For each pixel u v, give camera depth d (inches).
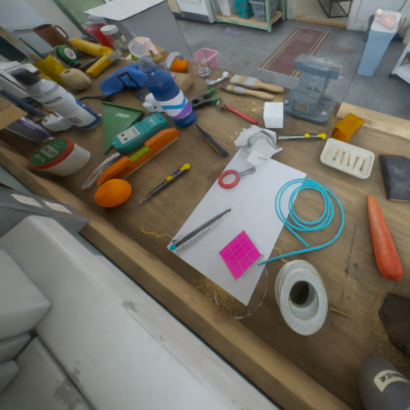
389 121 20.22
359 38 104.27
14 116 9.01
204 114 23.01
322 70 19.13
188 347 5.54
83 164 19.15
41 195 14.51
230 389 4.96
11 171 15.96
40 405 4.69
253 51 100.91
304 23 118.85
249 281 12.93
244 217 15.49
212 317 10.44
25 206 8.99
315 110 20.90
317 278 11.23
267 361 9.39
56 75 26.58
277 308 12.06
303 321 10.14
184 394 4.69
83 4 107.35
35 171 17.50
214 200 16.46
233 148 19.76
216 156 19.25
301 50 99.00
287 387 8.41
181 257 13.97
